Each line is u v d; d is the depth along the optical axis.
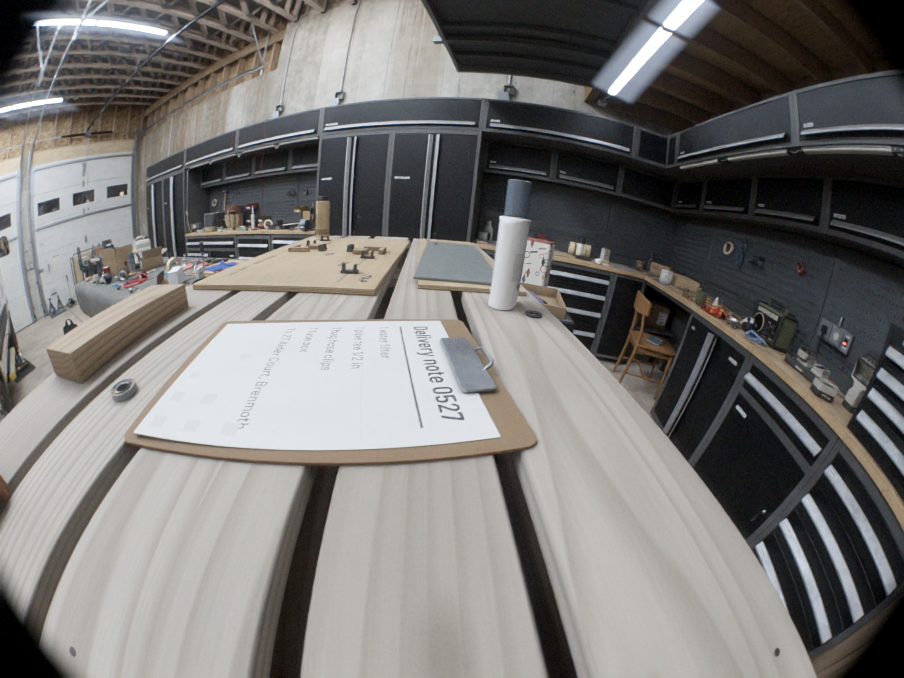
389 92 2.587
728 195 1.434
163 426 0.144
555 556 0.122
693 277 2.301
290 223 3.086
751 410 0.908
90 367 0.160
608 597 0.093
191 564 0.077
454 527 0.135
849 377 0.524
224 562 0.087
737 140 0.955
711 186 1.635
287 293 0.450
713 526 0.118
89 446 0.099
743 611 0.057
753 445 0.834
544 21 1.049
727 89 1.011
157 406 0.159
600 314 2.569
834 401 0.503
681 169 1.695
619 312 2.532
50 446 0.071
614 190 2.385
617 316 2.550
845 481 0.277
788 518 0.479
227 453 0.147
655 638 0.066
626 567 0.108
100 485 0.085
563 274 2.492
